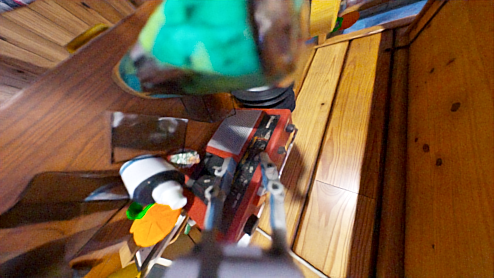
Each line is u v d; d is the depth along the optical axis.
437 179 0.182
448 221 0.155
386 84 0.349
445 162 0.178
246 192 0.184
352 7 0.653
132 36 0.152
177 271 0.058
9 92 0.397
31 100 0.110
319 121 0.383
